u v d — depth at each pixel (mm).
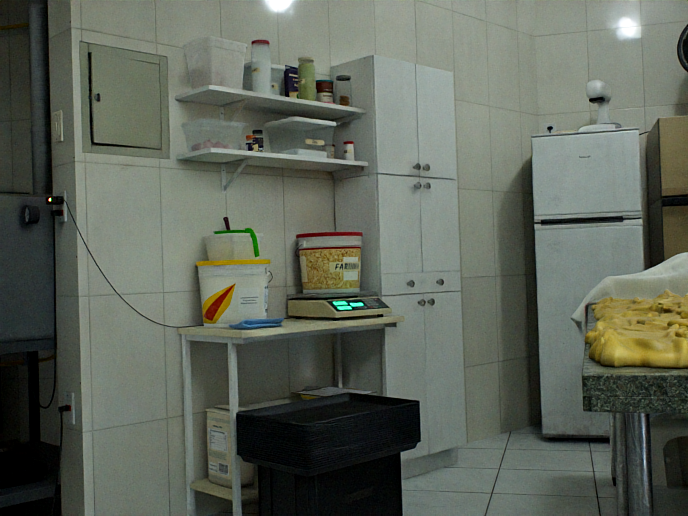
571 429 4633
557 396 4654
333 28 4117
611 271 4585
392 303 3888
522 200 5207
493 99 5031
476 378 4816
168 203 3423
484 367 4873
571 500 3534
